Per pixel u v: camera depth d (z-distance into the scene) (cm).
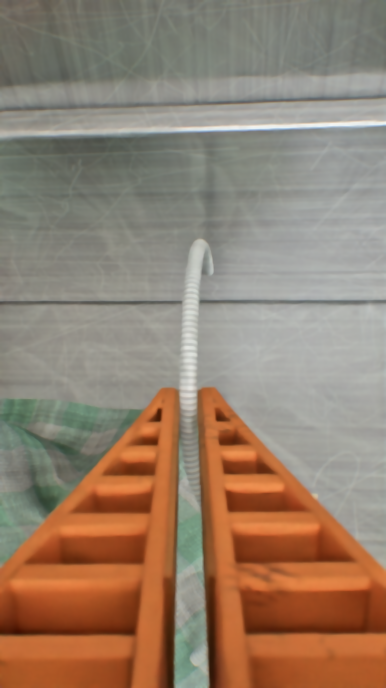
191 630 20.1
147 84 22.1
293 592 7.9
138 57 21.3
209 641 8.3
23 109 23.2
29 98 22.8
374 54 20.7
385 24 19.8
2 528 19.5
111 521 9.2
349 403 25.5
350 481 23.4
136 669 6.2
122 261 27.4
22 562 8.2
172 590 8.1
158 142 22.0
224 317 28.8
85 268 27.9
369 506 22.7
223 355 27.5
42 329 29.2
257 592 7.9
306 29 20.1
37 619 8.0
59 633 8.1
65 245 26.7
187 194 23.9
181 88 22.1
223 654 6.5
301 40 20.4
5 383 27.4
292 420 25.2
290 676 6.6
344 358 26.9
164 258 27.0
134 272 27.9
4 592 7.7
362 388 25.9
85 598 7.9
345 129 21.1
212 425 13.2
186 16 20.0
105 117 22.2
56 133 22.0
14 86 22.5
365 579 7.8
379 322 28.0
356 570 7.9
